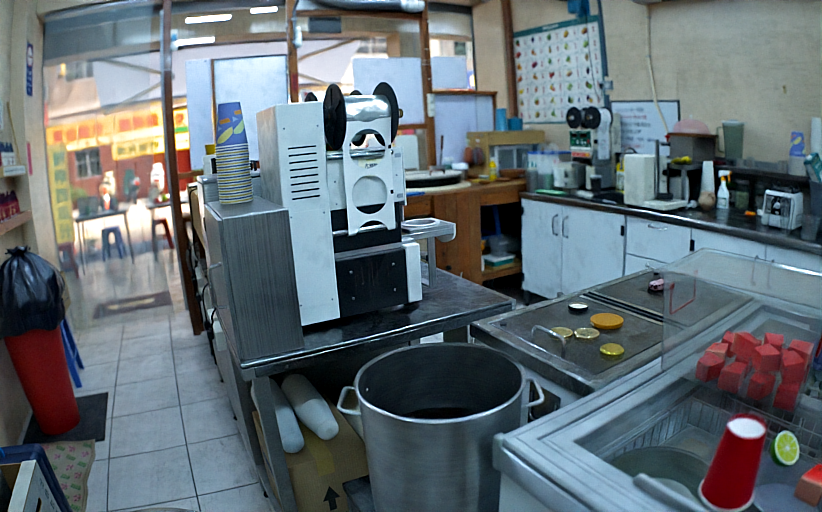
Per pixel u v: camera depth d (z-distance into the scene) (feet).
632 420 2.753
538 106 14.036
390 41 24.265
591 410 2.581
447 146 13.765
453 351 3.398
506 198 11.474
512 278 14.421
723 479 1.615
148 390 8.497
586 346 3.399
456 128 13.796
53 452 6.073
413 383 3.435
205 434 7.142
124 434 6.938
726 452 1.624
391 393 3.354
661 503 1.751
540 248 11.192
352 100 3.928
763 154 8.051
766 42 7.313
